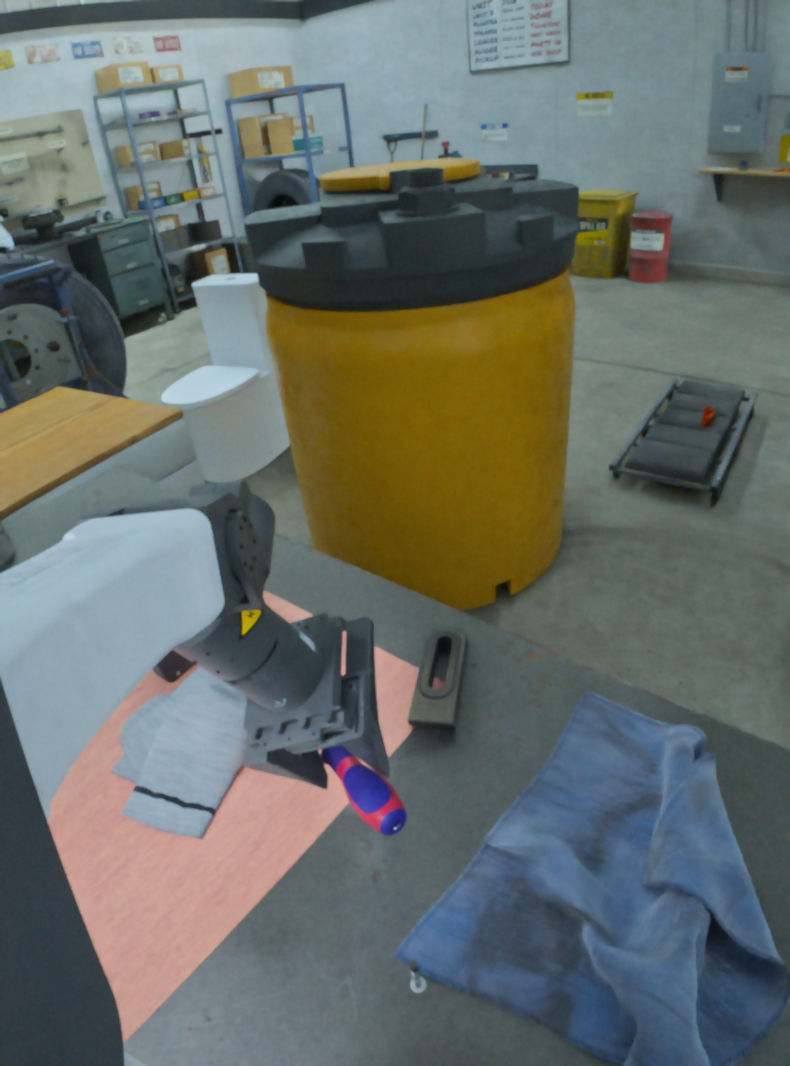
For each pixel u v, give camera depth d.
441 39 5.503
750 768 0.564
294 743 0.419
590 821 0.540
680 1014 0.361
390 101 6.171
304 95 6.602
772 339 3.862
